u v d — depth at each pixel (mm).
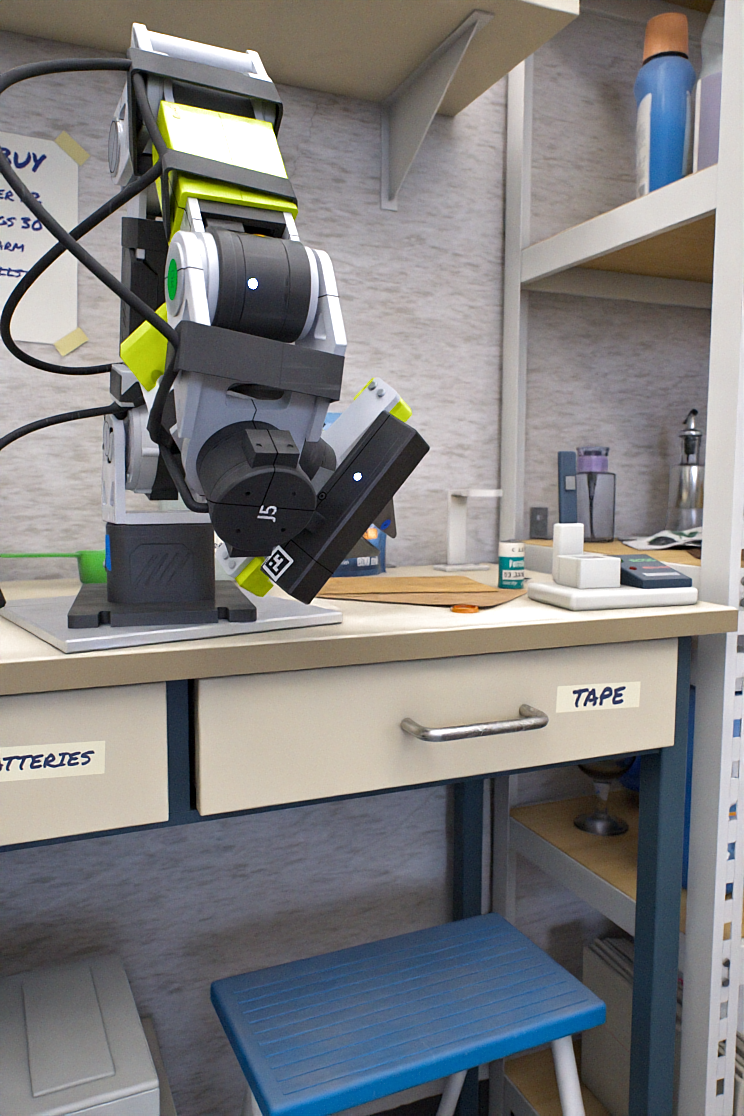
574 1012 826
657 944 788
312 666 596
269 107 518
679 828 785
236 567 568
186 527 637
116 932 1008
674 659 741
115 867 1001
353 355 1057
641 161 1041
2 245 893
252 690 595
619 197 1187
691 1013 845
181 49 515
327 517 512
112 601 634
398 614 699
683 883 939
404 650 623
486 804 1194
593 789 1266
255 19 851
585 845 1058
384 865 1140
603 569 745
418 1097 1183
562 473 786
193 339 408
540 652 686
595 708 712
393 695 638
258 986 861
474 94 1014
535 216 1139
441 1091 1197
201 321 413
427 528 1119
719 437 786
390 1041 781
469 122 1089
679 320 1247
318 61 935
